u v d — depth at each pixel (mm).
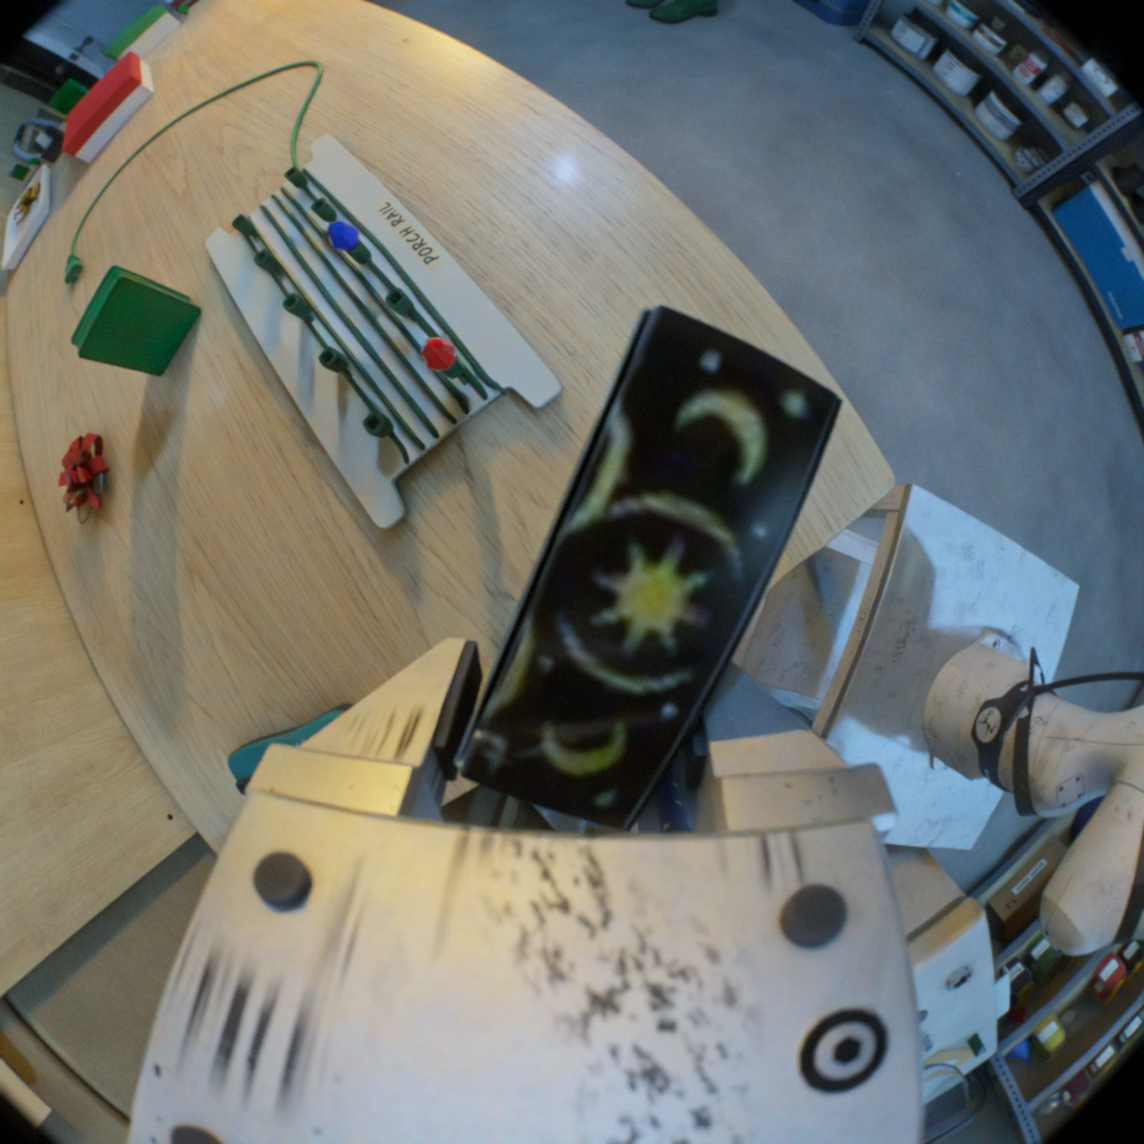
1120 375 873
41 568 351
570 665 69
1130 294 586
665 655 68
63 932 173
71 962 167
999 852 1155
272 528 321
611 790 73
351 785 65
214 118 282
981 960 342
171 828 355
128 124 287
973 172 870
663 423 62
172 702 352
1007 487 1033
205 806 364
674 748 71
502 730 72
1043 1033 359
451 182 279
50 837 222
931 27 501
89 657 373
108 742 344
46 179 292
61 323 326
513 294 287
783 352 275
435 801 76
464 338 283
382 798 63
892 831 496
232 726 346
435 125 273
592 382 290
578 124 264
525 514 303
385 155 279
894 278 1002
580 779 73
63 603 367
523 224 280
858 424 275
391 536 313
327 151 272
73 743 302
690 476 63
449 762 78
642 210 271
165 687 351
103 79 209
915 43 621
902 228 970
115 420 328
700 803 73
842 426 276
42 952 139
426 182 280
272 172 287
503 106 266
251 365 309
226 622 335
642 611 67
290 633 329
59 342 329
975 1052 321
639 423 63
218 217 296
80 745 309
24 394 343
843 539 973
